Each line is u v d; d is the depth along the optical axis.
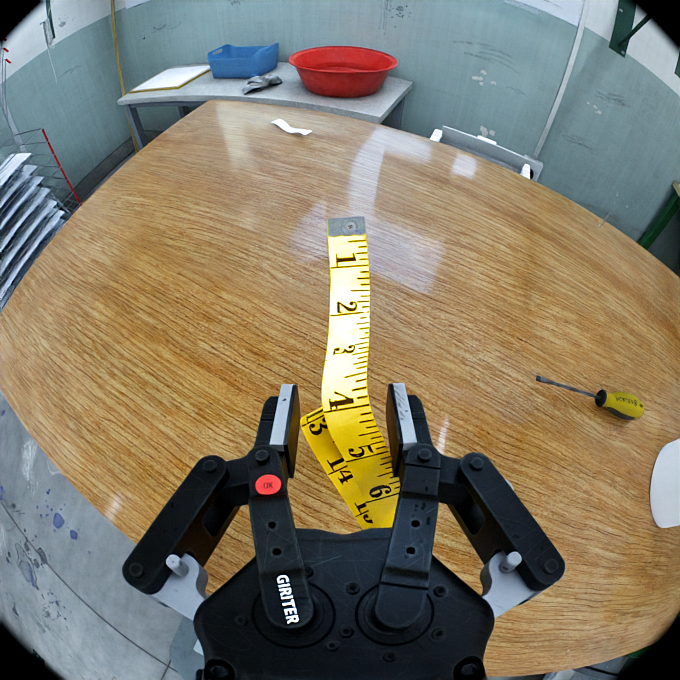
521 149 1.107
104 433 0.352
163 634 0.691
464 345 0.421
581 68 0.663
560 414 0.376
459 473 0.108
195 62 1.253
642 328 0.443
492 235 0.515
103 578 0.760
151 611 0.732
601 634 0.204
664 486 0.278
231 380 0.393
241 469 0.114
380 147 0.620
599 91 0.694
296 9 0.902
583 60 0.629
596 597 0.245
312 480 0.344
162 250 0.486
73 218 0.538
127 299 0.444
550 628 0.236
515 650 0.227
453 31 0.803
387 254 0.485
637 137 0.730
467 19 0.732
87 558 0.786
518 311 0.447
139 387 0.383
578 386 0.394
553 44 0.648
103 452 0.340
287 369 0.402
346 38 0.984
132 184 0.575
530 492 0.332
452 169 0.596
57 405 0.362
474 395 0.390
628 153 0.814
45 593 0.640
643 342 0.429
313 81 0.890
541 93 0.854
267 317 0.433
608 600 0.236
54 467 0.935
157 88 1.076
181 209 0.530
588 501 0.318
